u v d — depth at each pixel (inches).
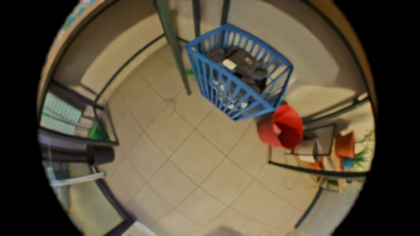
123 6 10.74
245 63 15.16
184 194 23.27
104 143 19.30
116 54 22.88
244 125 28.66
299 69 14.14
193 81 32.20
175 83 31.98
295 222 16.56
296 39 10.06
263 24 12.55
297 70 14.72
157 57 35.55
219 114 29.41
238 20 15.22
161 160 25.71
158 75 32.95
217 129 28.29
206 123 28.69
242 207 22.00
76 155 15.02
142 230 16.88
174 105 29.95
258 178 24.52
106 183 21.39
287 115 22.84
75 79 12.07
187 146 26.96
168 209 21.49
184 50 36.36
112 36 16.52
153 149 26.44
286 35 11.05
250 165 25.65
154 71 33.50
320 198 15.13
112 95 31.06
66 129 11.06
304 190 21.60
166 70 33.51
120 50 23.21
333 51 4.90
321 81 11.00
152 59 35.33
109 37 15.81
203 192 23.59
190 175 24.88
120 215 15.56
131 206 20.29
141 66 34.47
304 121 21.81
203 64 14.60
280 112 23.65
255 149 26.85
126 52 26.02
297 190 22.09
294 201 20.75
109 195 18.60
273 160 25.85
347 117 7.28
